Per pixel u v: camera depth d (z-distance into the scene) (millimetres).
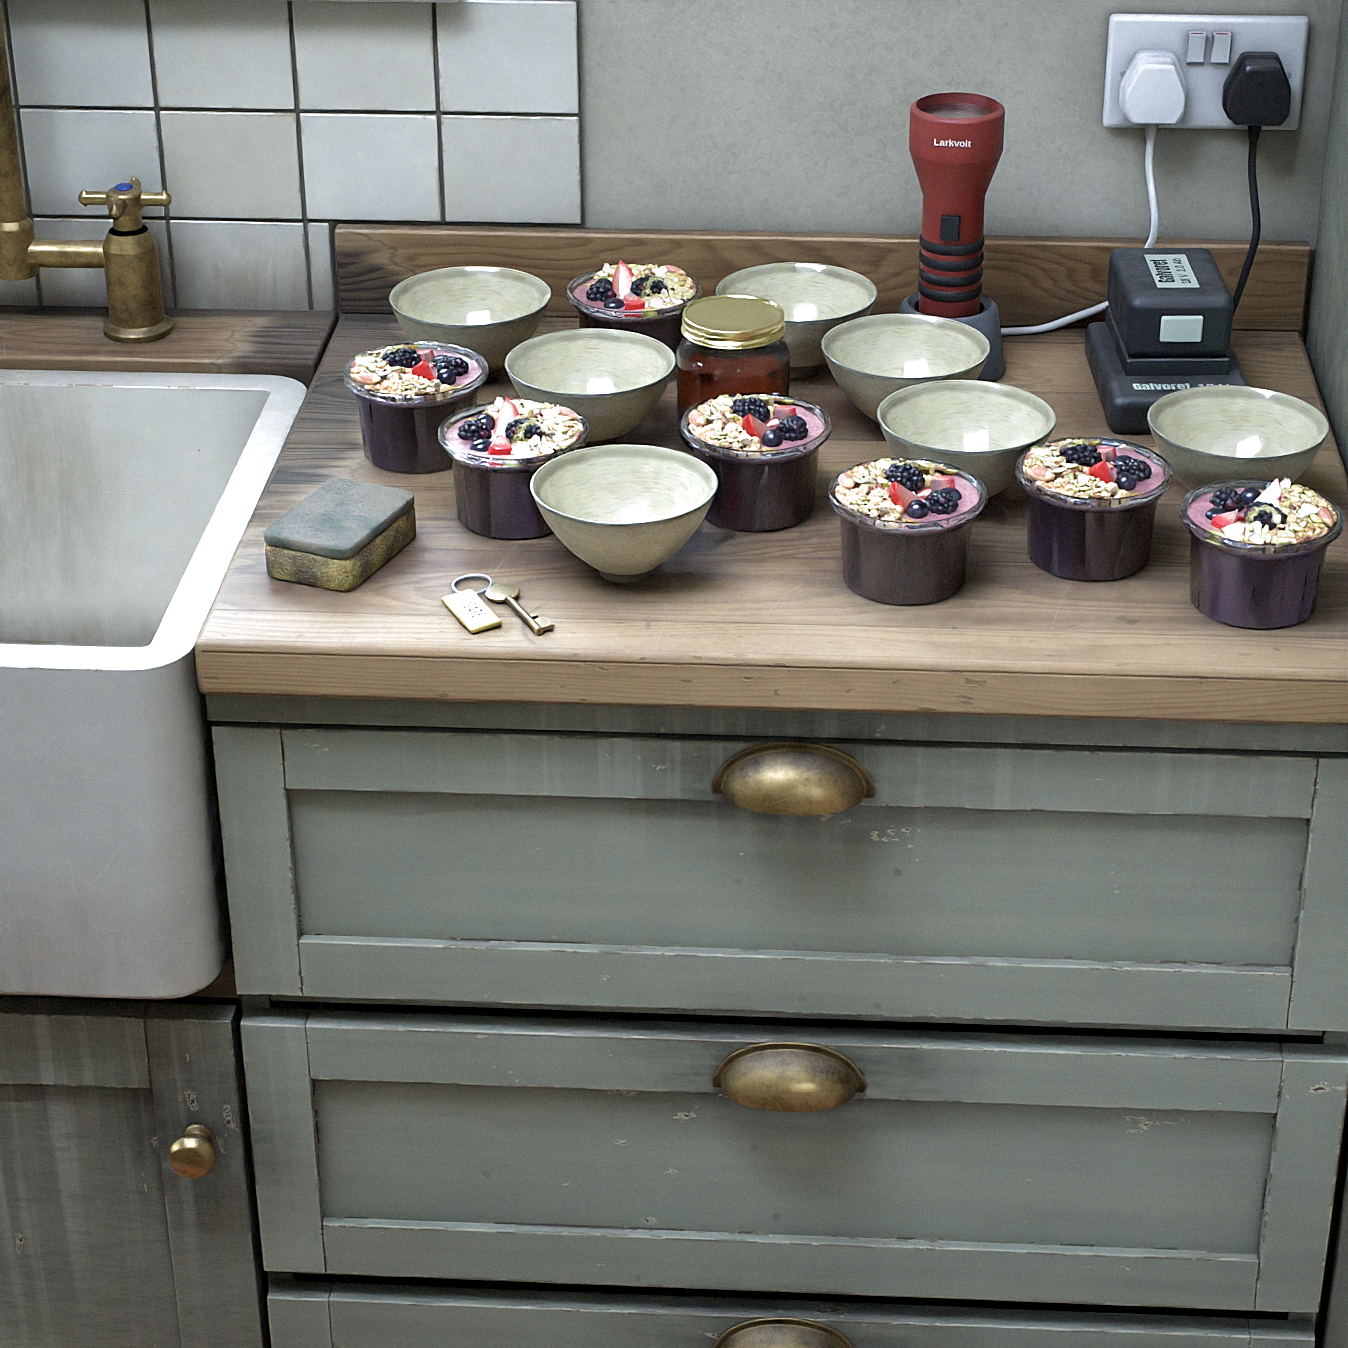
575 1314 2048
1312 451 1878
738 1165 1984
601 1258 2021
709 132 2185
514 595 1822
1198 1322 2031
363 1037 1942
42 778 1819
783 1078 1910
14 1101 1998
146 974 1890
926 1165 1973
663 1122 1970
